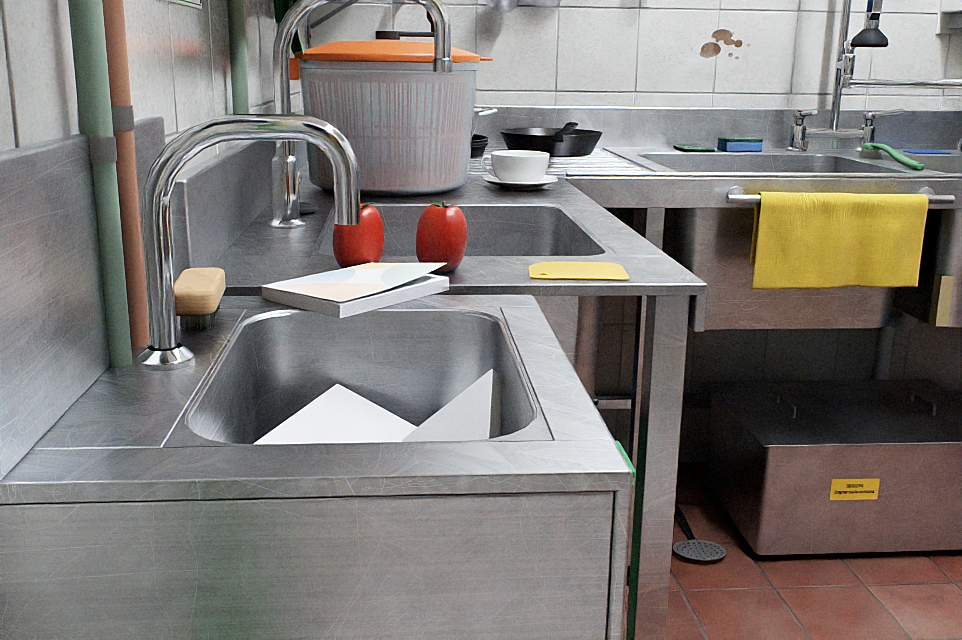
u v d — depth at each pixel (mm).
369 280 877
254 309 832
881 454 2125
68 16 640
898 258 1844
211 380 654
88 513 496
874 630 1926
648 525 1030
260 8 1525
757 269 1834
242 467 511
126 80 676
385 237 1451
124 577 507
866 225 1830
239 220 1178
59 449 533
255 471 507
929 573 2145
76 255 603
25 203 522
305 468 511
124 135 681
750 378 2670
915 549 2195
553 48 2397
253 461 519
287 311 832
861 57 2463
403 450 537
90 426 565
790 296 1989
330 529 509
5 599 505
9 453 498
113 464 513
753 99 2470
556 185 1685
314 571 515
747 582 2097
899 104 2503
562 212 1413
